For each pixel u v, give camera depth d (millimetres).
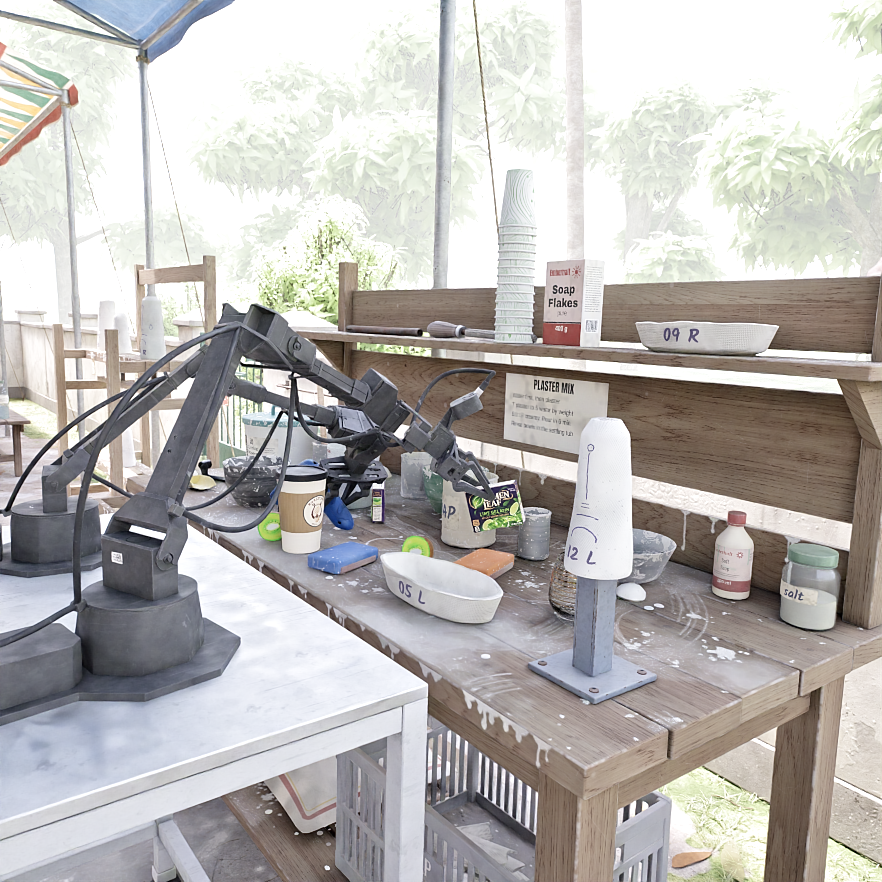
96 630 827
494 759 958
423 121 19575
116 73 23191
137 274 3862
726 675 958
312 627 995
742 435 1283
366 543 1468
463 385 1867
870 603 1115
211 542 1352
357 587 1227
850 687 1929
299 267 8540
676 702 885
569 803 831
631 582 1279
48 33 21643
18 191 20897
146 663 833
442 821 1226
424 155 19243
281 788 1678
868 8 12077
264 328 951
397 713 832
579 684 902
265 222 21046
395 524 1611
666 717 851
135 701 795
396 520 1643
